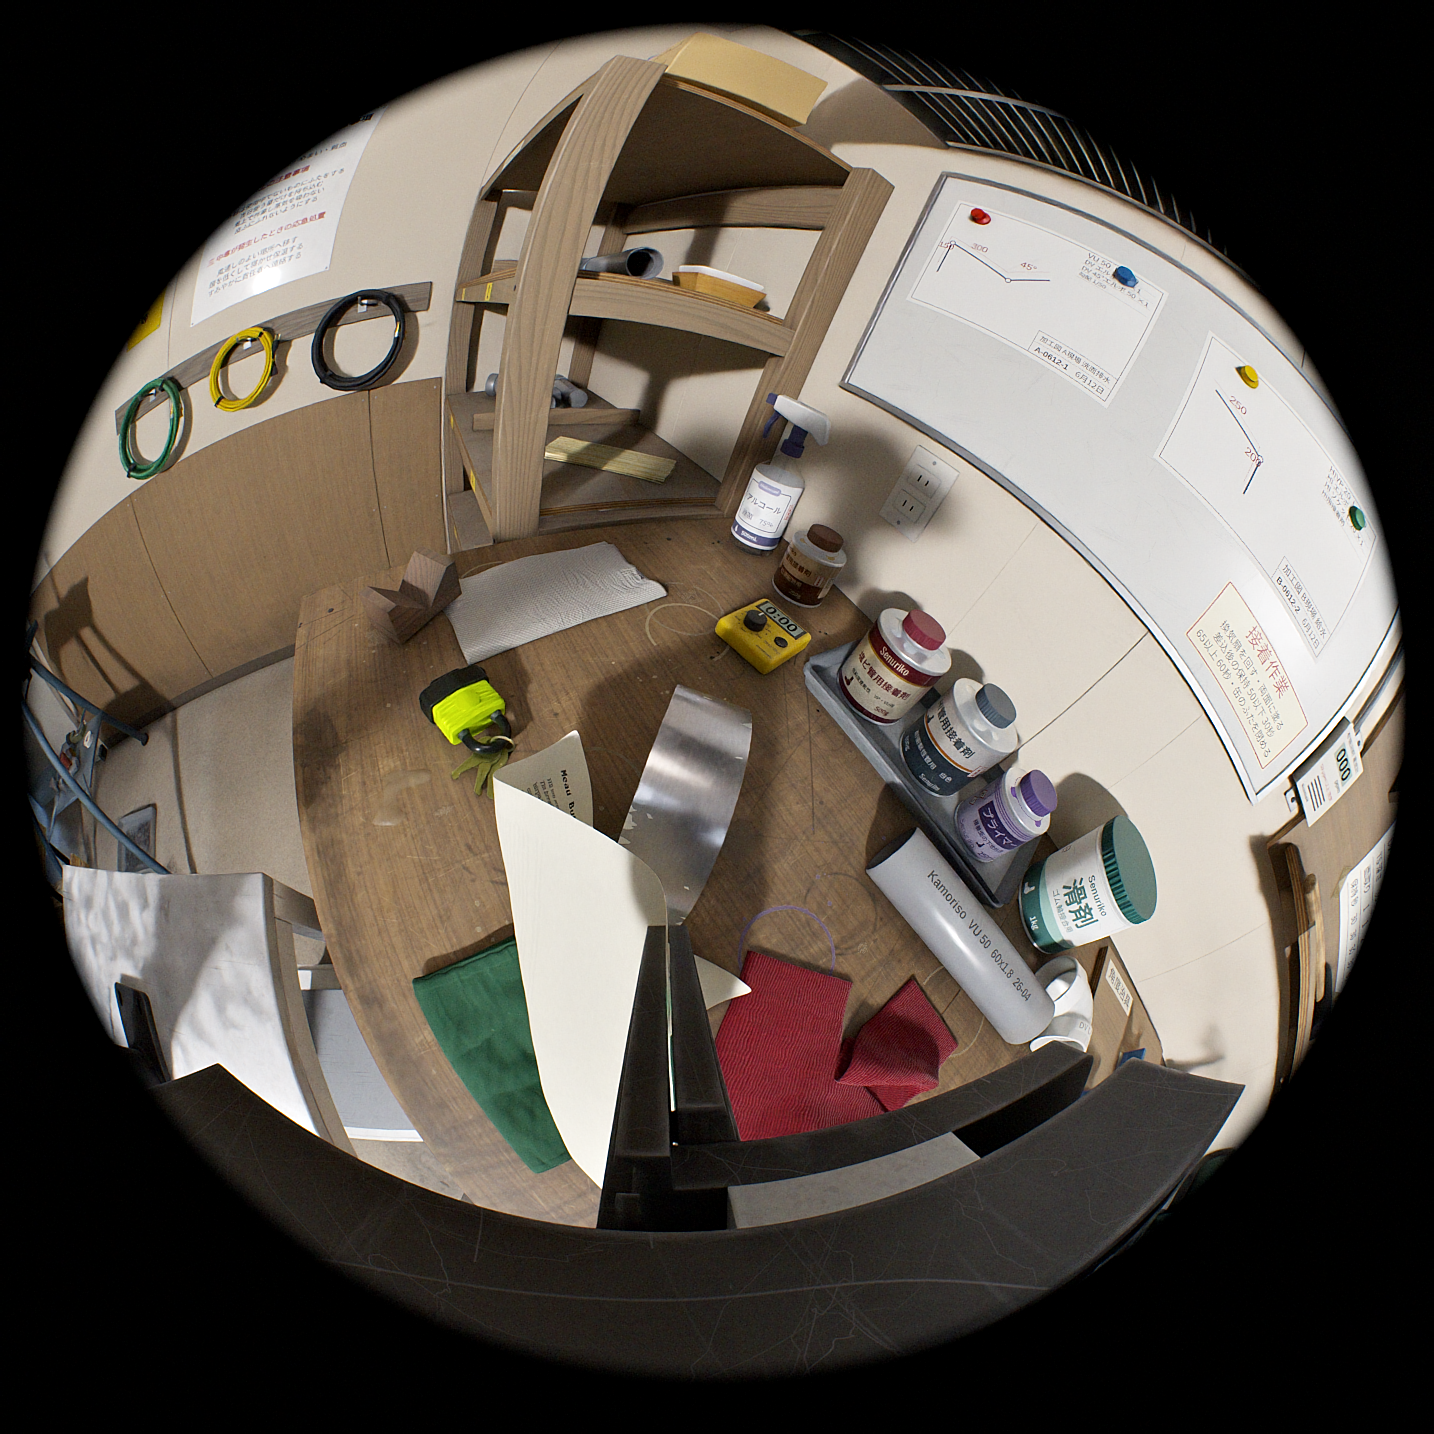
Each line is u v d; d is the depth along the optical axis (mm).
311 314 355
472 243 464
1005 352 288
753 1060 221
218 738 773
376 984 177
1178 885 276
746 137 171
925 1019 262
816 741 423
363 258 327
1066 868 320
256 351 305
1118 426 229
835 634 551
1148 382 171
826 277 365
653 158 263
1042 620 398
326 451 707
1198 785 256
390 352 584
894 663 400
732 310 376
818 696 457
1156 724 301
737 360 609
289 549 821
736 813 348
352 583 365
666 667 425
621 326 821
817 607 579
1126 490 255
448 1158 115
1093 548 312
